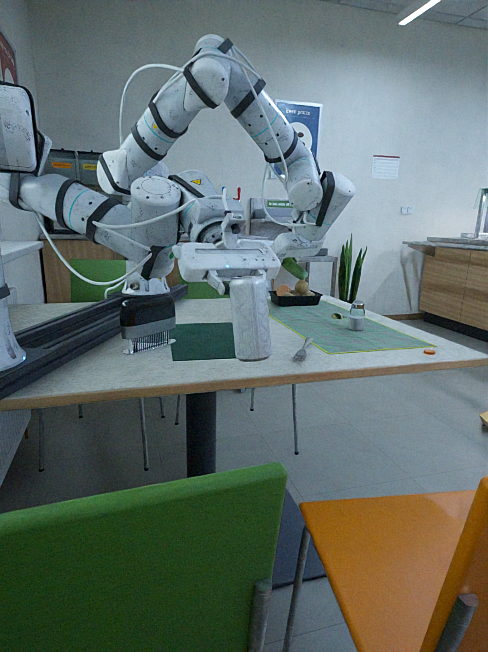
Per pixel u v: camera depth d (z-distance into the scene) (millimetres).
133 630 362
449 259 4068
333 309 1410
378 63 3773
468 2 3497
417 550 749
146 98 3318
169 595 359
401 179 4129
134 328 888
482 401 2512
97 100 3228
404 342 1039
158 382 752
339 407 2377
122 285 1977
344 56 3672
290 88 3610
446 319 4223
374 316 1325
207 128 3501
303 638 1065
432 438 2063
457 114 4122
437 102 4030
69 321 1035
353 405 2408
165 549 335
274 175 3745
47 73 3097
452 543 768
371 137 3931
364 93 3806
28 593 307
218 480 331
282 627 1092
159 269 940
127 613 351
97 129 3277
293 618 927
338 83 3716
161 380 761
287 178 1229
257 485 340
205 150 3541
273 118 1127
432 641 419
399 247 4320
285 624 1100
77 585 319
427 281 4371
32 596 309
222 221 823
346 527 799
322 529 792
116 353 905
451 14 3707
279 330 1128
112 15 3121
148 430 2068
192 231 819
